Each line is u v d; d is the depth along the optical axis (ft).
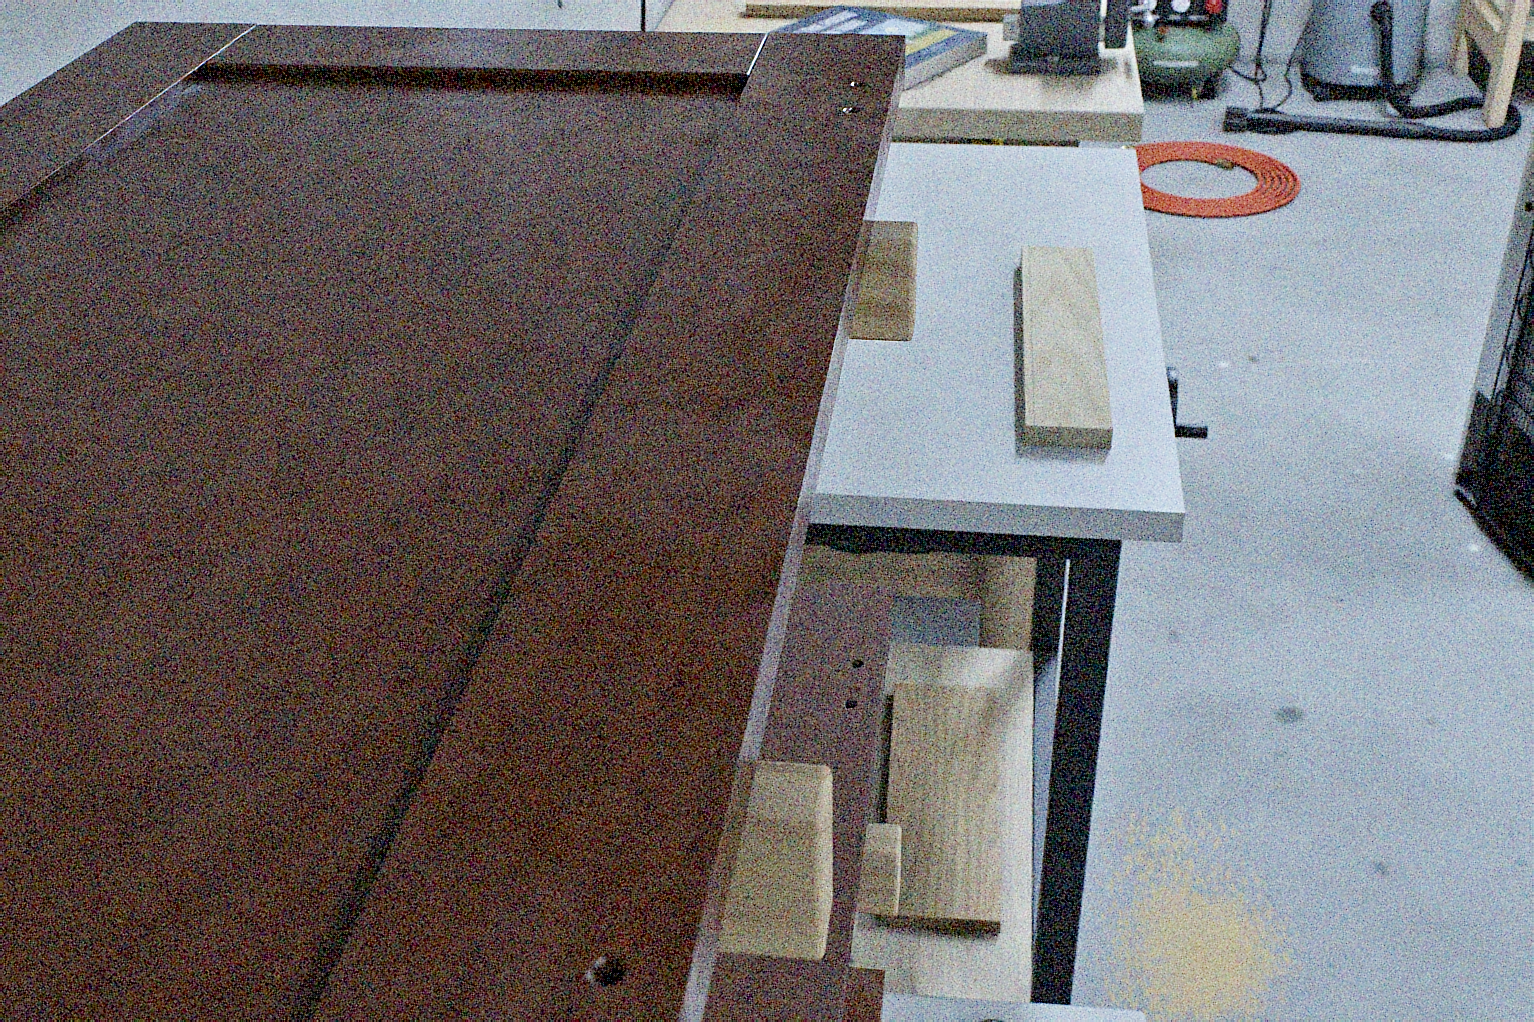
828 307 1.520
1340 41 14.789
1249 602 8.628
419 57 2.199
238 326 1.554
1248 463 9.809
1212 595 8.689
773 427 1.334
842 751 2.381
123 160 1.940
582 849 0.932
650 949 0.868
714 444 1.313
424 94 2.119
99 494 1.303
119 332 1.549
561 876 0.915
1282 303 11.629
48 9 2.759
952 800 6.334
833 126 1.932
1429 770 7.504
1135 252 5.422
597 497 1.250
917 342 4.909
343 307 1.584
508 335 1.524
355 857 0.954
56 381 1.468
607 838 0.939
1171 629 8.447
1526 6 13.919
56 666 1.115
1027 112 6.439
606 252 1.679
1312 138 14.383
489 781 0.982
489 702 1.045
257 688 1.089
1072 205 5.773
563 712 1.035
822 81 2.073
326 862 0.951
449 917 0.891
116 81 2.142
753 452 1.301
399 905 0.899
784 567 1.173
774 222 1.693
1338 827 7.208
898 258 1.811
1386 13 14.298
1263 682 8.067
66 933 0.910
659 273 1.593
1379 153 14.041
